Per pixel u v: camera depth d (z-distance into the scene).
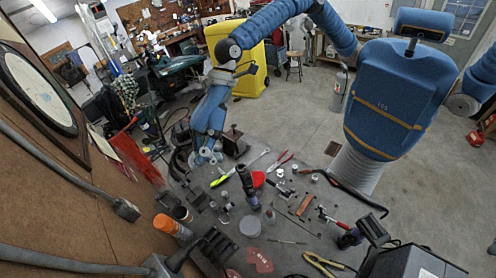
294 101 2.744
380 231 0.333
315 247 0.615
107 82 4.263
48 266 0.143
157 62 2.657
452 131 1.703
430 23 0.379
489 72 0.287
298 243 0.639
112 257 0.295
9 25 0.439
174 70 2.736
